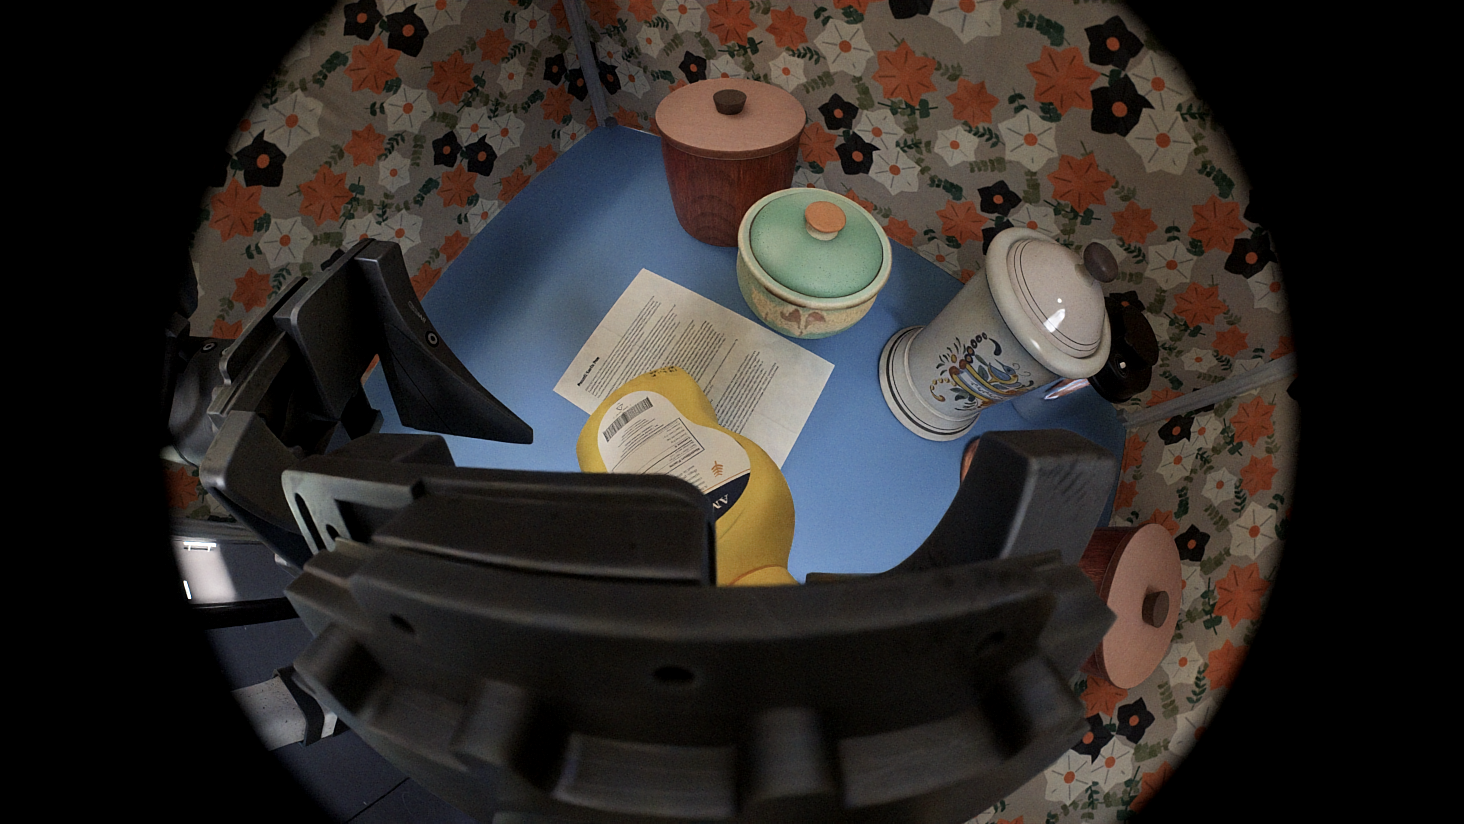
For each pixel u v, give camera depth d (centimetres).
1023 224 34.3
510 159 47.1
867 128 36.7
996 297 22.6
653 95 47.8
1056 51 16.0
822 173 47.2
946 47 22.6
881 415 43.1
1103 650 19.7
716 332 45.7
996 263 22.6
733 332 45.7
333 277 8.1
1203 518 22.6
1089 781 17.4
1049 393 36.4
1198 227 17.0
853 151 41.0
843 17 25.1
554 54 39.2
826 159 44.6
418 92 27.0
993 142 28.5
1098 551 25.3
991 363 26.7
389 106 25.0
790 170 38.8
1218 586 16.7
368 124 24.2
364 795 42.8
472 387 14.9
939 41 22.4
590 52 42.5
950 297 47.9
